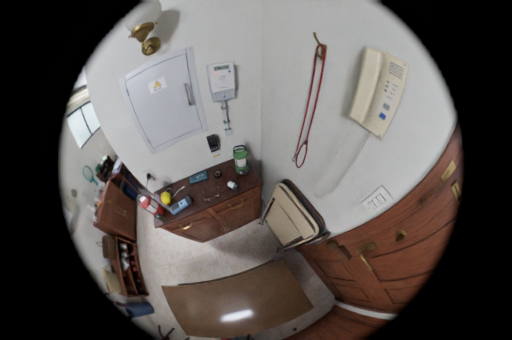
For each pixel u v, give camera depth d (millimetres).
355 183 324
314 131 425
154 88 301
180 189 662
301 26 192
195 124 557
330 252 552
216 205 656
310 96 345
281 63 387
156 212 473
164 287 367
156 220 490
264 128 783
